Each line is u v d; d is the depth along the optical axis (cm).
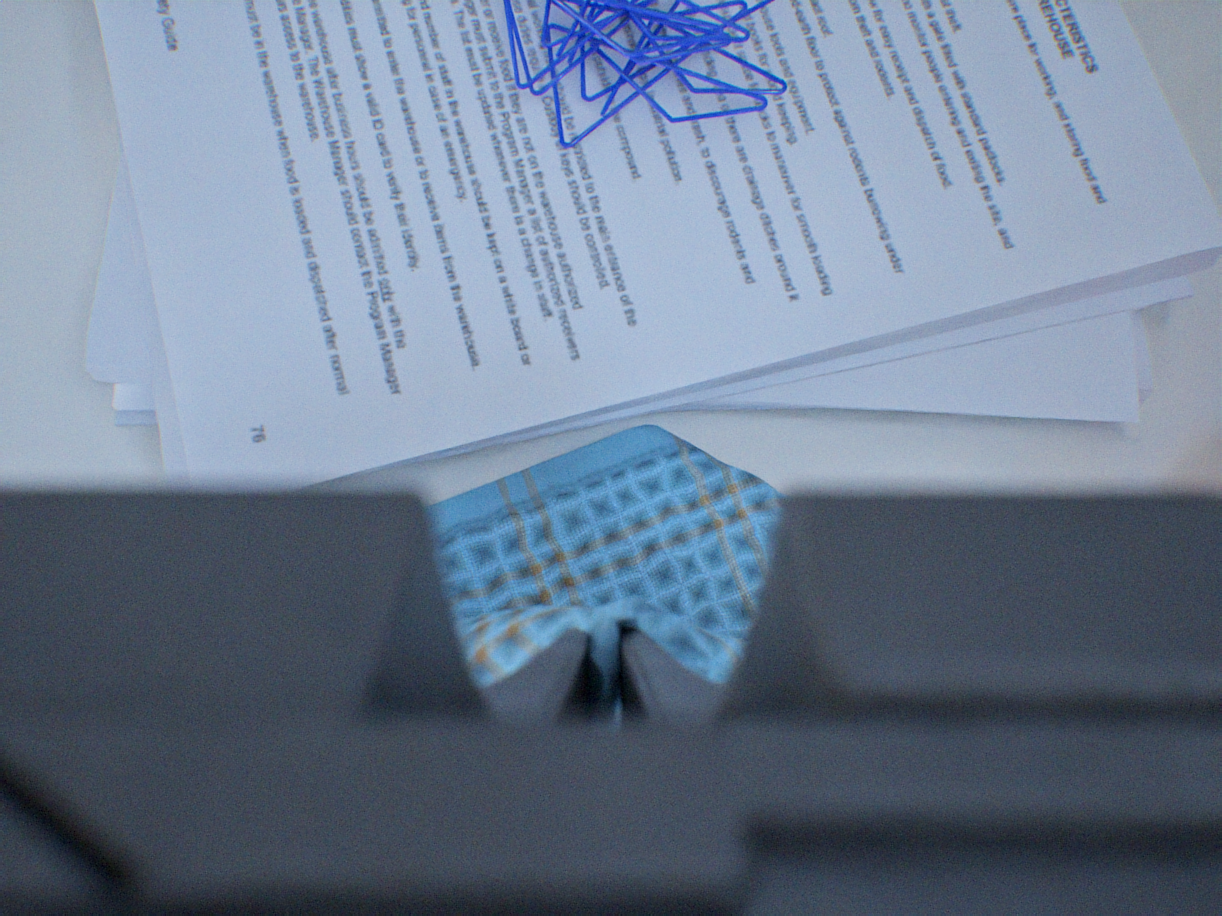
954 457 30.6
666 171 30.0
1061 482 30.6
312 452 27.2
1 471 29.0
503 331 28.4
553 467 29.6
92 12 33.0
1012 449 30.8
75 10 33.0
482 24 30.9
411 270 28.7
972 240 29.9
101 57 32.6
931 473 30.4
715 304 28.9
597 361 28.3
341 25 30.7
